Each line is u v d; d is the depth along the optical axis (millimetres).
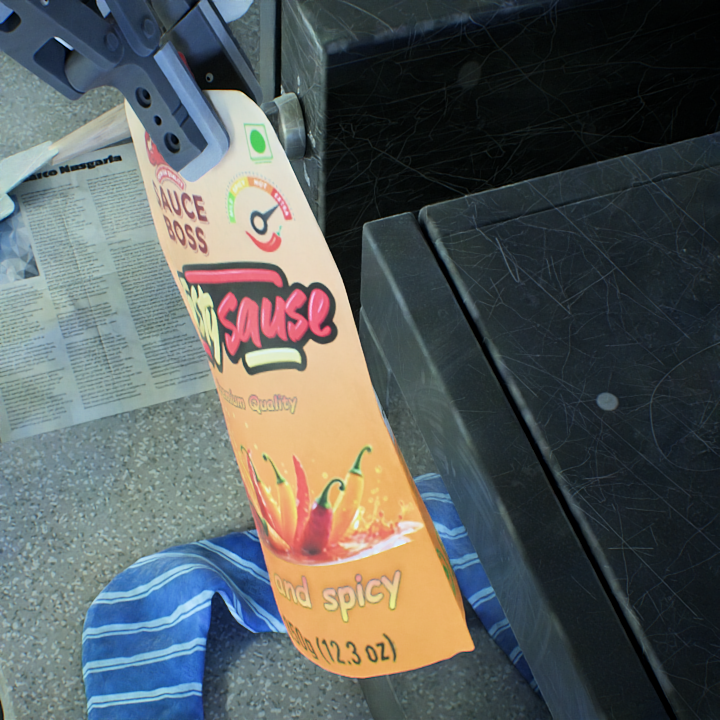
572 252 1059
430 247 1070
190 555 1277
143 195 1532
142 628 1252
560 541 930
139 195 1532
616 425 977
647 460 963
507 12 1223
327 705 1228
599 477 954
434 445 1017
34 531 1310
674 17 1272
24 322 1437
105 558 1297
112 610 1260
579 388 993
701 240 1069
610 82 1279
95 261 1482
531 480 954
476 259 1052
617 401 988
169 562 1270
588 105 1282
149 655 1236
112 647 1241
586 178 1099
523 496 947
